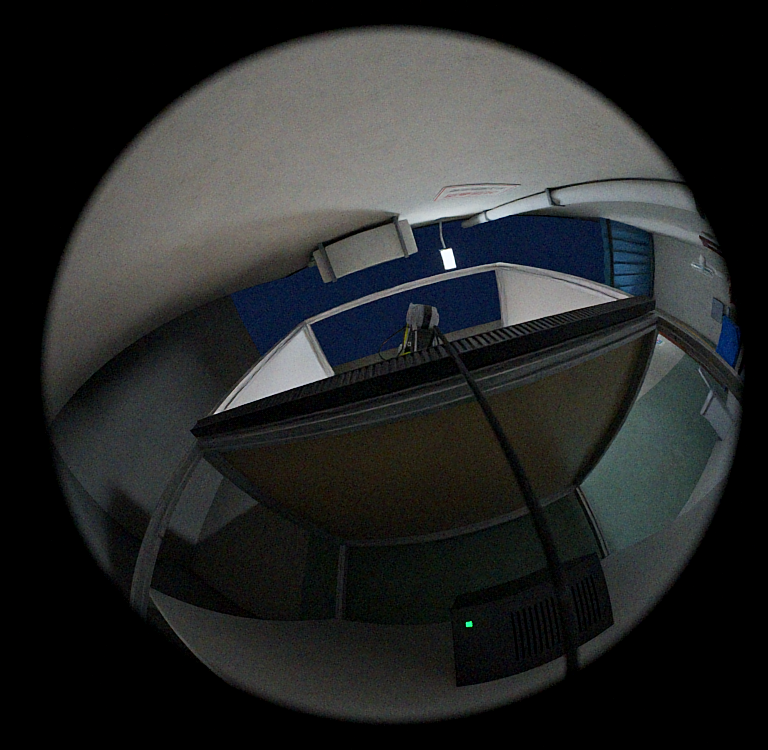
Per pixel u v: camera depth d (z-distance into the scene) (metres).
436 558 0.787
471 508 0.653
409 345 0.712
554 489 0.702
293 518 0.637
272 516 1.225
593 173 0.242
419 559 0.807
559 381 0.329
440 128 0.224
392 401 0.294
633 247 1.195
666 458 0.385
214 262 0.556
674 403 0.536
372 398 0.316
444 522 0.732
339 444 0.398
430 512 0.637
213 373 2.043
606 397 0.371
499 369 0.274
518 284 1.006
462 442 0.406
